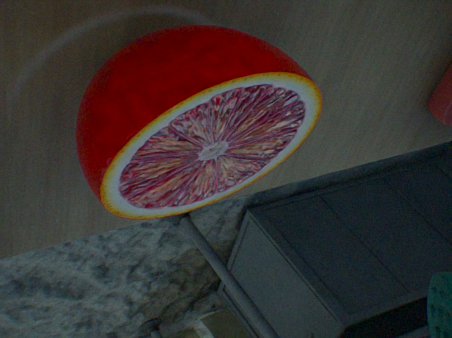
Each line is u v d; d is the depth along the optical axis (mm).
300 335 1749
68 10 210
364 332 2026
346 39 280
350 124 328
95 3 212
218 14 238
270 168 246
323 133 323
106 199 211
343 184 1903
